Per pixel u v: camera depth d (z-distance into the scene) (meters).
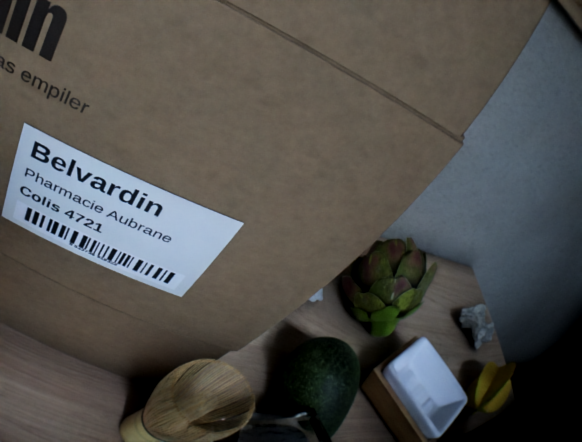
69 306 0.228
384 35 0.139
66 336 0.247
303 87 0.151
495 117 0.477
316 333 0.370
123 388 0.253
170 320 0.217
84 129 0.172
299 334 0.362
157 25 0.151
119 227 0.191
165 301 0.210
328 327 0.382
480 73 0.138
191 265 0.194
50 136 0.176
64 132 0.175
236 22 0.146
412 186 0.160
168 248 0.191
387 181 0.161
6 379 0.220
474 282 0.553
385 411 0.279
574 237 0.564
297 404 0.252
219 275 0.195
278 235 0.179
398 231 0.570
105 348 0.245
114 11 0.151
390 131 0.152
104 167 0.178
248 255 0.187
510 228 0.557
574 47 0.419
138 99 0.163
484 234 0.565
